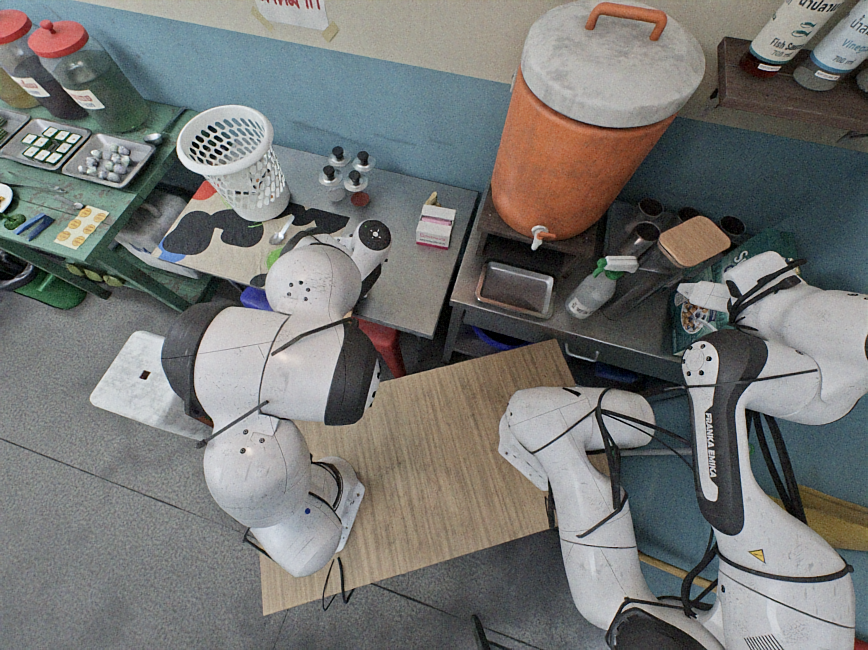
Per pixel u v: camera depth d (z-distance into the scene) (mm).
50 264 1596
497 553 1427
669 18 593
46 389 1704
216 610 1360
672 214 1060
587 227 848
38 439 1613
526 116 647
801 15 544
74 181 1170
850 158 809
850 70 582
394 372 1540
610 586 464
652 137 612
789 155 842
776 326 453
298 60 1008
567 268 966
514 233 904
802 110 601
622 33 575
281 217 1178
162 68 1187
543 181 715
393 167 1276
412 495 858
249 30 972
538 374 974
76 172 1171
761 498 389
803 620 352
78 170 1175
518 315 966
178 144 943
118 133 1257
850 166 824
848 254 794
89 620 1351
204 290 1601
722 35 686
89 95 1120
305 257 370
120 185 1115
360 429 920
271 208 1122
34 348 1787
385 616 1349
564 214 775
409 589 1382
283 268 365
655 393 1251
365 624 1340
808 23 547
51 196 1145
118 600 1375
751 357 407
